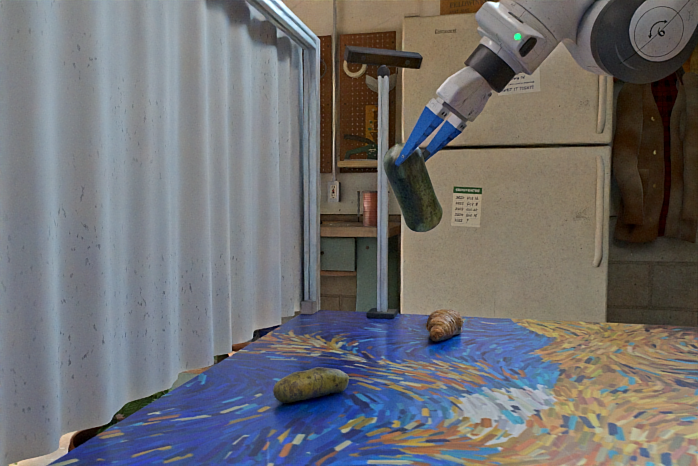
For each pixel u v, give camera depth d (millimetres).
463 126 804
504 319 1245
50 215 574
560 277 2019
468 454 575
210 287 886
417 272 2132
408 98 2105
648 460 562
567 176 1996
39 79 556
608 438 614
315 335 1091
